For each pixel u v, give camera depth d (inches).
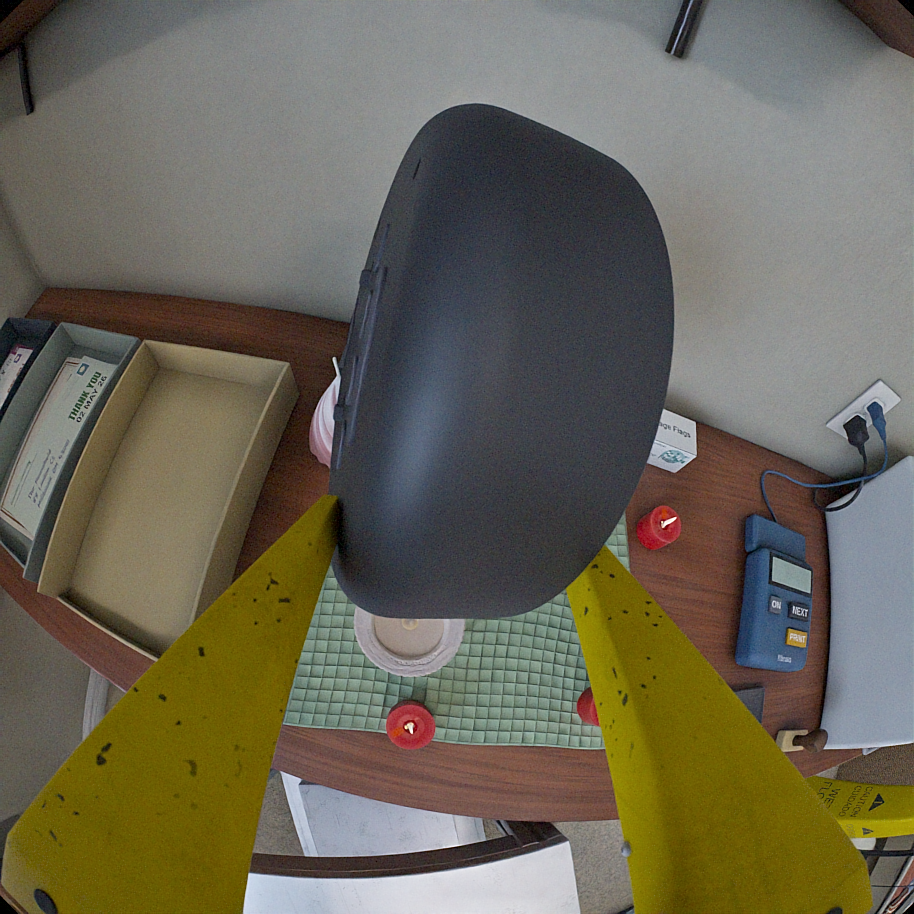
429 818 25.11
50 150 8.02
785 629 12.97
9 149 6.28
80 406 14.32
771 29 3.43
